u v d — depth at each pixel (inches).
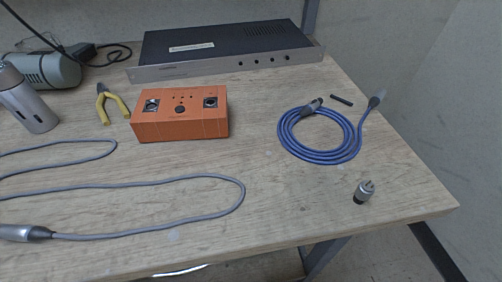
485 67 30.45
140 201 13.33
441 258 40.79
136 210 12.96
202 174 14.29
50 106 19.23
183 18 27.52
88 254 11.40
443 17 33.81
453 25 33.64
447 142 36.94
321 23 31.08
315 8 26.41
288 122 17.46
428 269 41.66
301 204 13.16
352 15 31.06
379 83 41.00
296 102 19.45
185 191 13.76
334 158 15.14
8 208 13.07
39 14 24.66
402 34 34.61
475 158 33.18
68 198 13.48
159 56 21.55
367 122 17.75
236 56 21.53
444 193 13.60
